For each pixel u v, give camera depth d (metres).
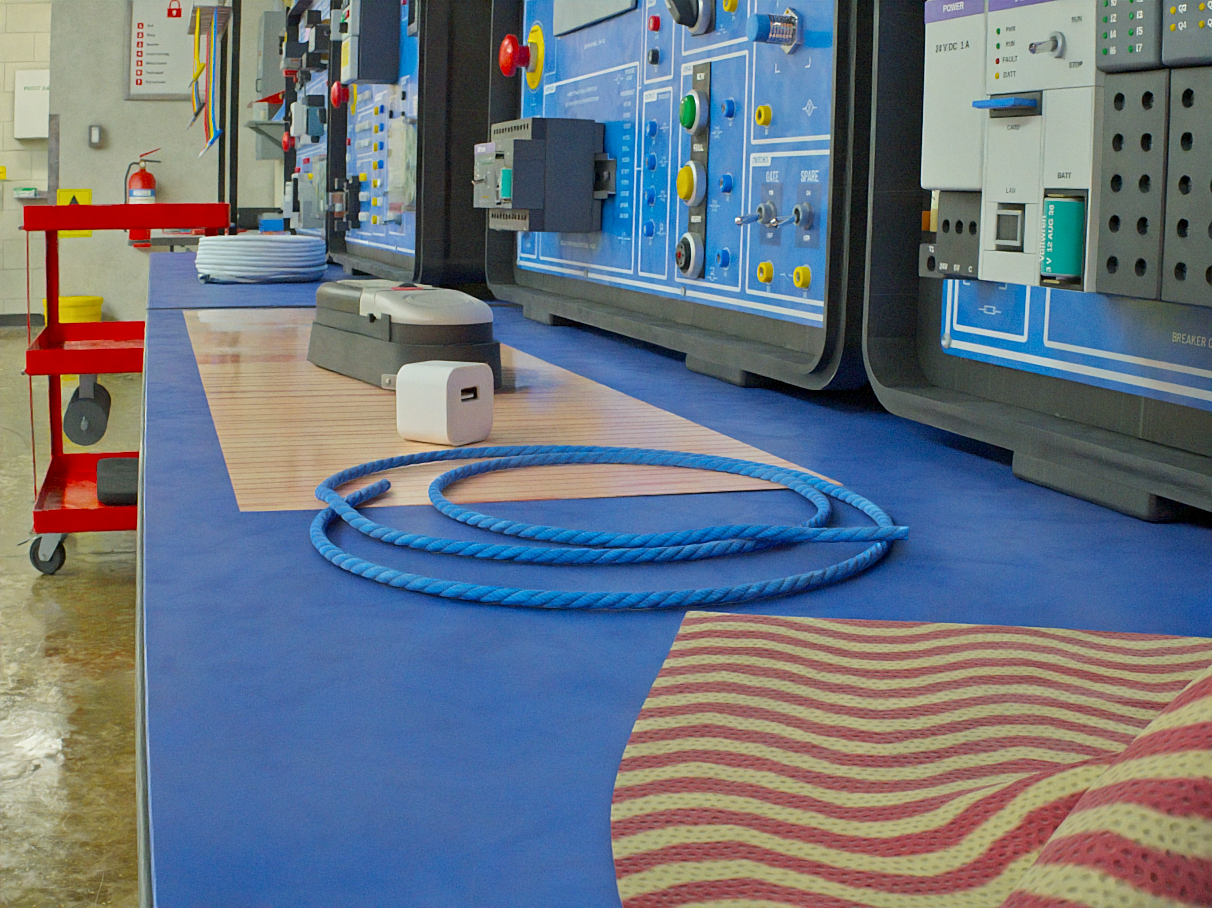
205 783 0.240
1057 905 0.154
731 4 0.835
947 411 0.587
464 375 0.590
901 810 0.234
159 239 3.916
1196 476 0.439
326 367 0.832
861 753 0.263
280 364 0.867
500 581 0.384
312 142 2.346
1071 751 0.263
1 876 1.640
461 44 1.405
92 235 6.905
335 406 0.696
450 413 0.584
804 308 0.766
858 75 0.665
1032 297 0.565
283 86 6.487
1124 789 0.171
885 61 0.632
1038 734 0.272
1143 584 0.394
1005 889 0.206
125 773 2.000
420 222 1.425
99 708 2.258
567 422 0.662
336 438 0.603
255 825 0.225
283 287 1.653
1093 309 0.526
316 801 0.236
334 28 1.990
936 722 0.280
